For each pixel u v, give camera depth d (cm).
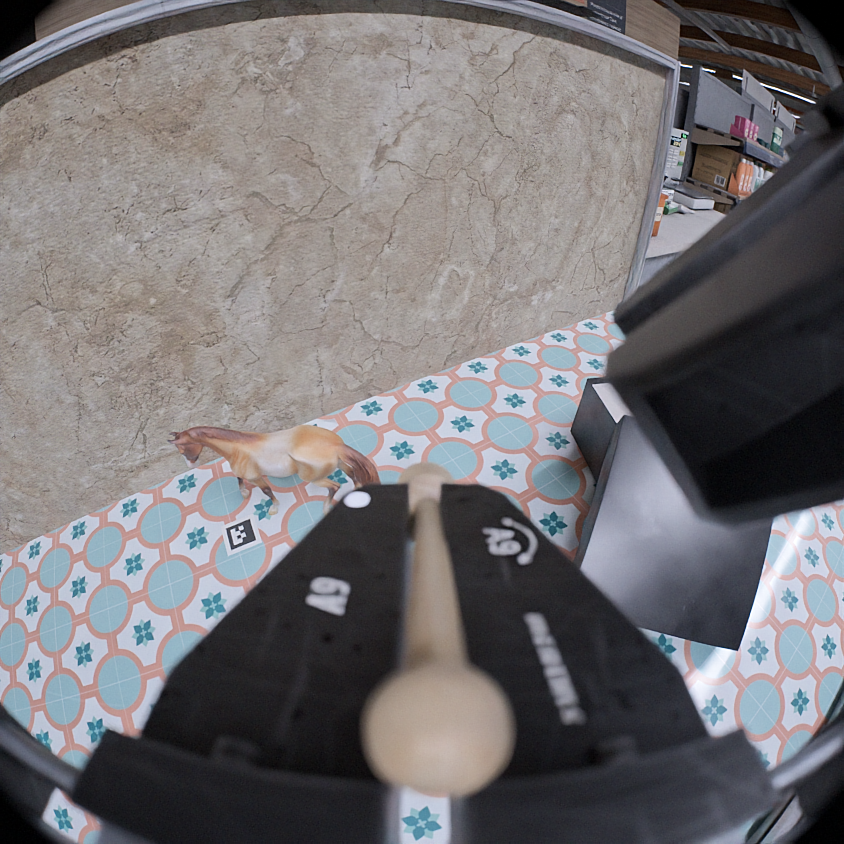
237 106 28.5
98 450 42.1
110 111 22.0
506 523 8.1
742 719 26.0
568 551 43.1
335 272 46.4
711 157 174.4
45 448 37.1
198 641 5.1
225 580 40.9
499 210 52.0
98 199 26.7
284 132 32.6
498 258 57.6
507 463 52.7
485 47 34.4
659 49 123.4
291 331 48.3
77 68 17.0
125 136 24.5
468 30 32.1
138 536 44.3
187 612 37.7
